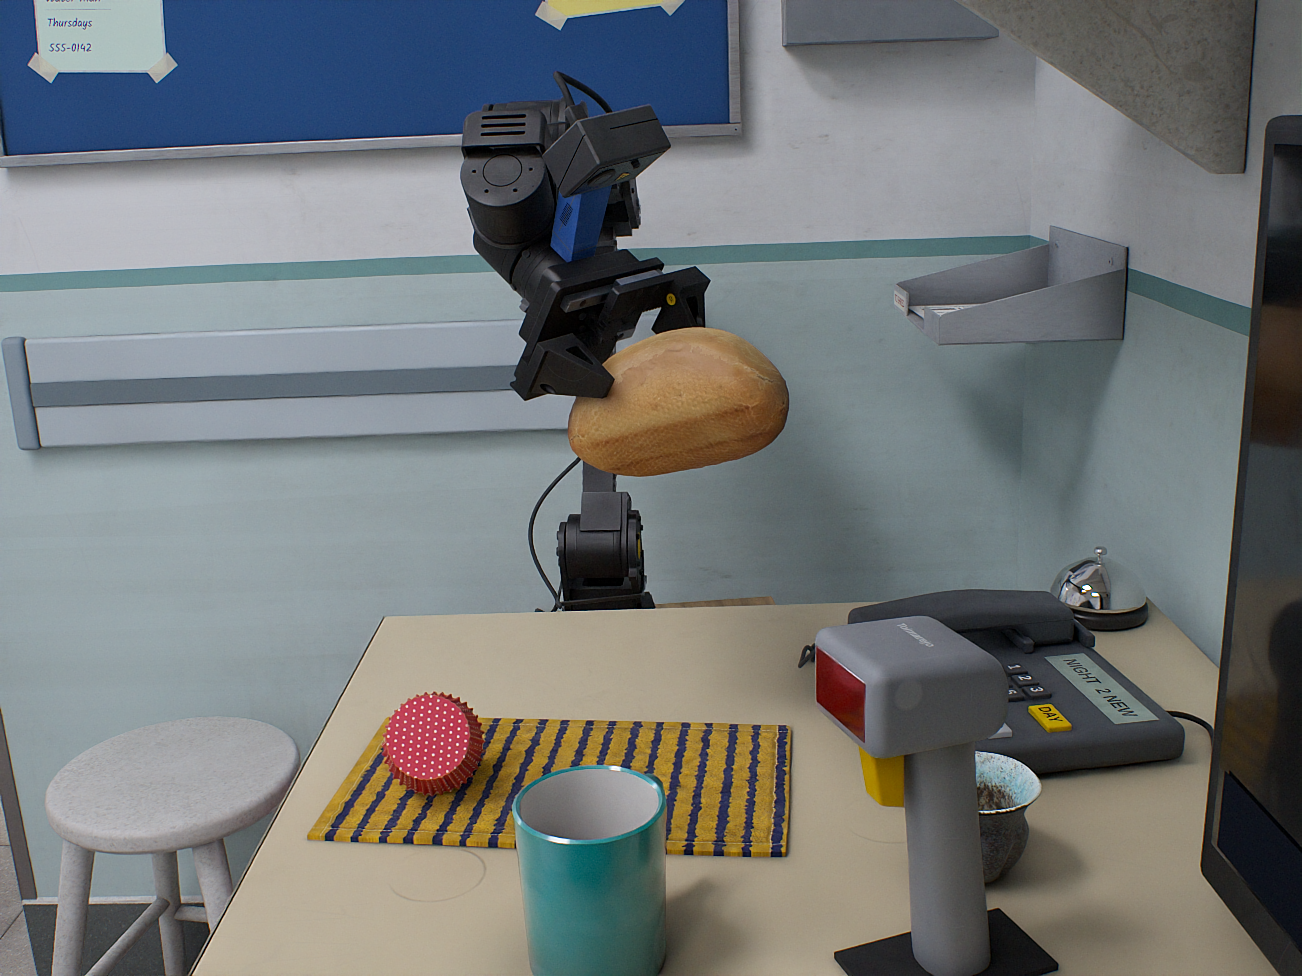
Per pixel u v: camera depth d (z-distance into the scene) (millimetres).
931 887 648
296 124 1529
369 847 811
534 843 642
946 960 657
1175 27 947
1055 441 1494
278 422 1621
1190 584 1112
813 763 895
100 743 1603
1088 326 1251
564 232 873
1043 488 1549
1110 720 874
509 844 804
